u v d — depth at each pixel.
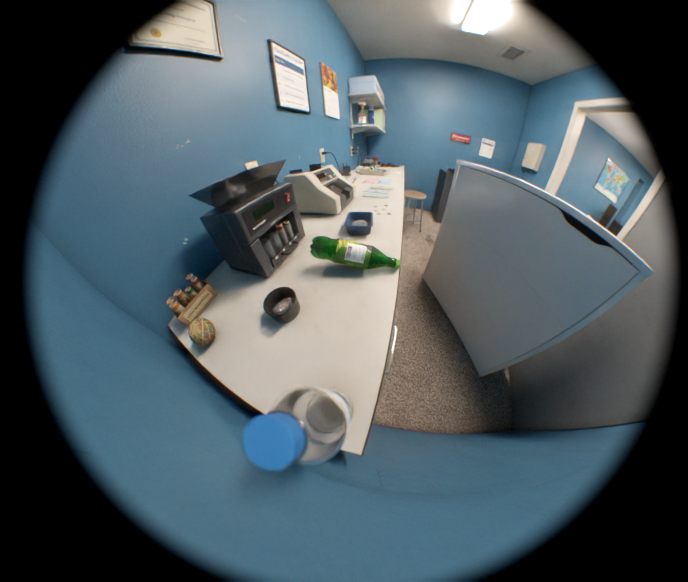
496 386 0.655
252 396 0.198
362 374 0.230
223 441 0.099
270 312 0.305
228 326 0.295
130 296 0.178
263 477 0.074
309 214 0.684
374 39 0.550
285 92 0.426
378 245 0.474
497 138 1.209
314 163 0.905
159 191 0.207
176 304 0.252
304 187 0.578
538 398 0.378
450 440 0.389
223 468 0.059
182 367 0.216
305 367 0.240
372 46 0.668
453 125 1.368
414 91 1.182
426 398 0.712
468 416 0.581
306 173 0.540
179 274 0.324
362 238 0.506
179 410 0.094
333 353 0.257
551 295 0.325
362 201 0.768
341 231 0.546
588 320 0.175
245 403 0.273
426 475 0.136
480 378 0.723
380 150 2.014
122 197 0.118
